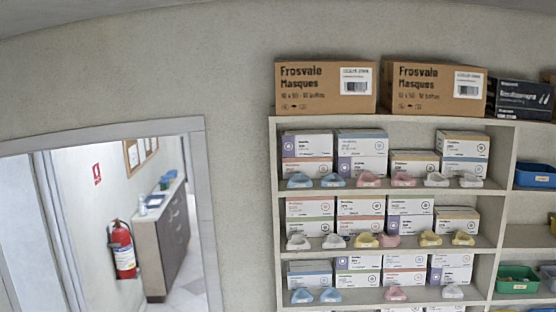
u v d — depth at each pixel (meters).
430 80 1.193
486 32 1.287
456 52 1.329
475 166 1.433
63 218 2.799
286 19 1.288
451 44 1.316
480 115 1.238
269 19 1.288
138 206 4.167
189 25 1.292
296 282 1.660
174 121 1.441
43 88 1.371
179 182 5.136
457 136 1.383
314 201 1.504
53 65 1.332
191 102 1.423
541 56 1.314
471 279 1.692
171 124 1.446
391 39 1.317
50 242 2.862
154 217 4.163
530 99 1.231
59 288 3.009
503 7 1.215
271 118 1.250
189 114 1.443
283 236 1.582
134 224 4.181
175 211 4.962
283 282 1.725
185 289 4.855
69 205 2.885
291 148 1.413
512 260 1.723
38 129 1.444
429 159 1.424
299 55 1.349
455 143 1.395
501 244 1.449
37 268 2.939
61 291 3.023
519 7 1.152
